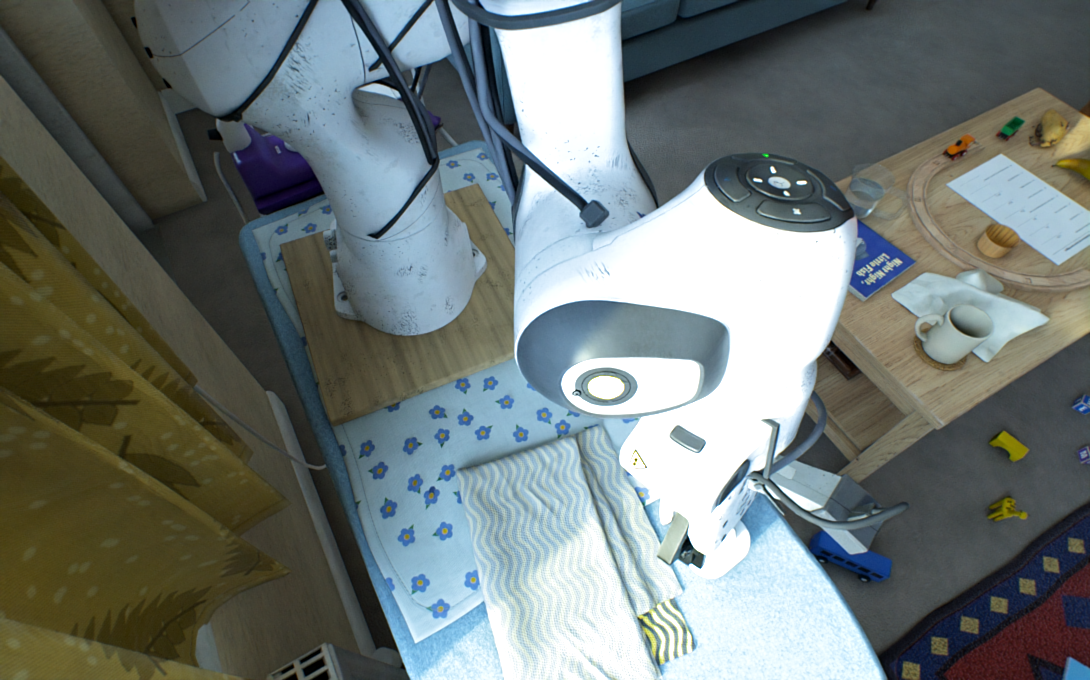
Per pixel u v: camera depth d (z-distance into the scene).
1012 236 1.312
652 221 0.293
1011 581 1.365
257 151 0.771
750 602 0.540
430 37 0.429
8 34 1.454
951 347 1.126
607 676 0.506
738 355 0.306
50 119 1.596
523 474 0.594
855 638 0.524
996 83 2.360
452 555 0.562
